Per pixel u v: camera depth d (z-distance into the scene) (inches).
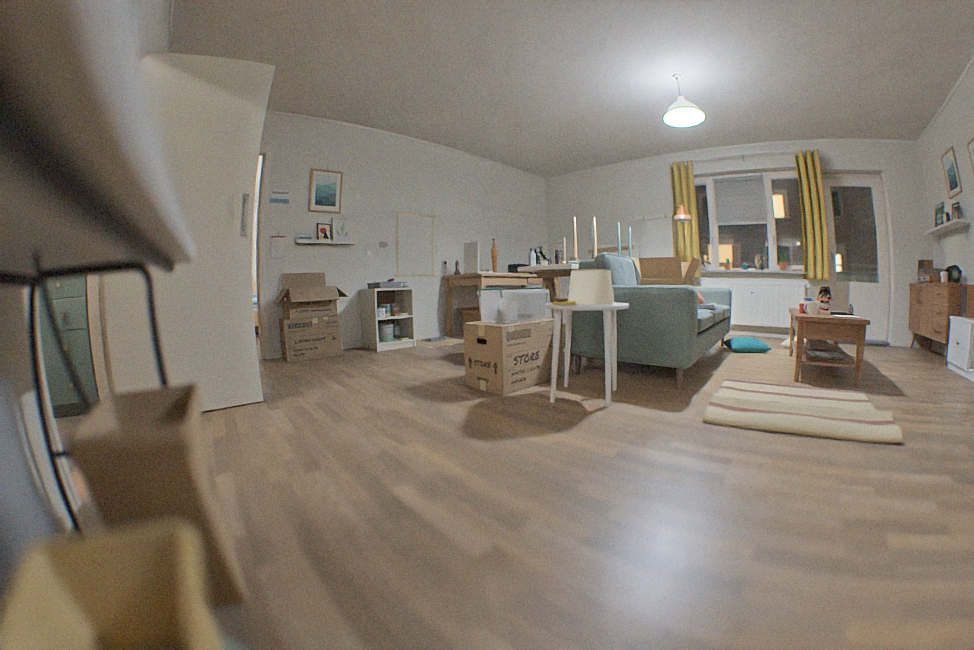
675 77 93.11
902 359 69.99
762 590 17.04
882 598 9.53
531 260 108.42
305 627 16.02
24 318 11.07
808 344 82.59
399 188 151.05
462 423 59.45
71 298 34.72
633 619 18.07
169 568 7.87
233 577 16.18
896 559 11.90
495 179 195.38
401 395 75.51
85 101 2.29
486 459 45.97
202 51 54.90
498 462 45.06
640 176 182.23
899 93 48.59
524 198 214.80
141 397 19.24
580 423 57.99
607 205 199.65
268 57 70.61
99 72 1.99
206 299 54.79
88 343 38.79
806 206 113.39
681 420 55.31
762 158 132.13
